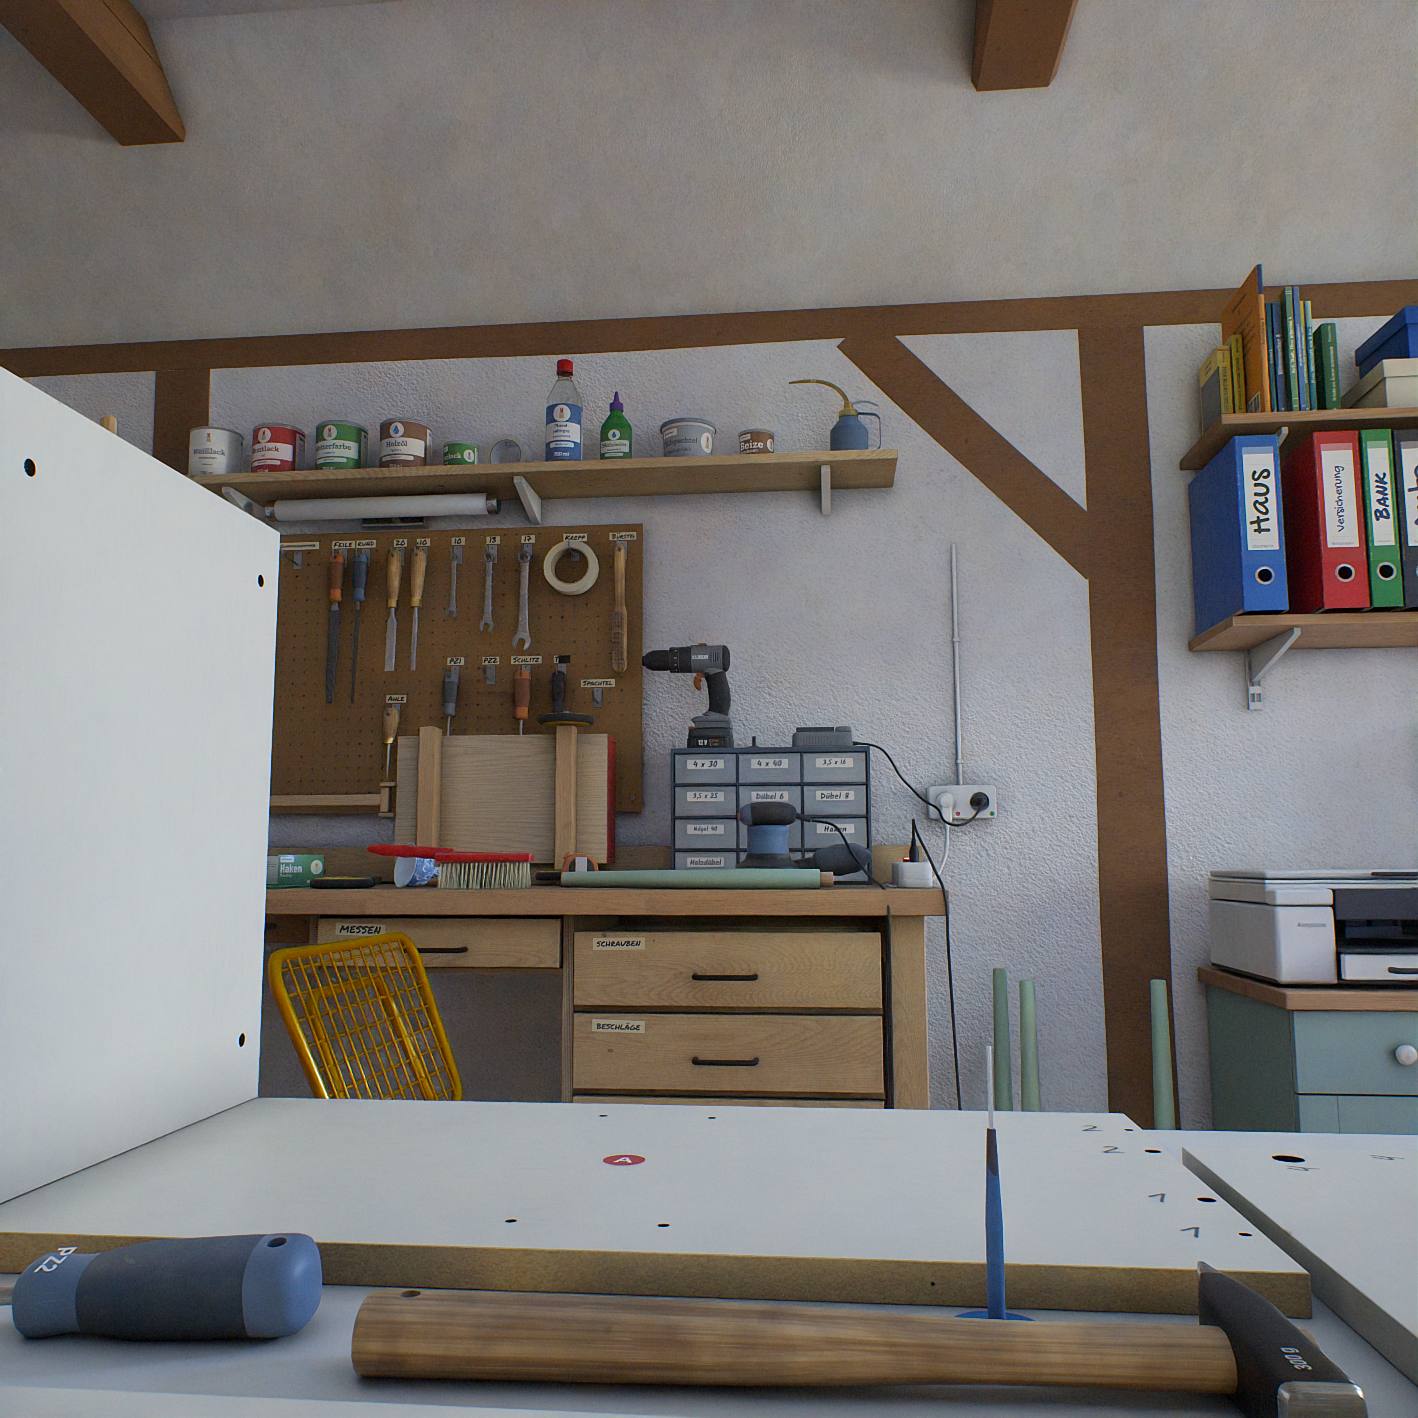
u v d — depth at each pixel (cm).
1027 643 247.4
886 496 254.0
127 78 224.4
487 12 224.0
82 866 59.3
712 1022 193.0
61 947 57.6
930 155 236.8
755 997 192.7
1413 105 225.1
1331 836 236.8
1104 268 250.2
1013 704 246.2
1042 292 254.7
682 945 194.9
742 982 193.2
